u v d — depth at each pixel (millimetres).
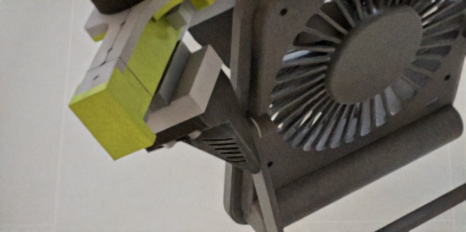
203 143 619
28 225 769
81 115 549
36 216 772
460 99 811
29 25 835
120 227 768
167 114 581
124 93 547
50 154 791
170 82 580
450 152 793
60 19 838
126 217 772
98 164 788
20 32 833
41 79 816
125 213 773
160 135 589
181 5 592
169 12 593
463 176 785
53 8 842
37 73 818
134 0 588
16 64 822
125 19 584
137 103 553
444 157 791
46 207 774
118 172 786
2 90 813
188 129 584
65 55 825
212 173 786
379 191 780
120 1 590
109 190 780
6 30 834
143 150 793
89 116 549
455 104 809
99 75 552
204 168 787
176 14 590
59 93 812
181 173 786
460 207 775
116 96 541
